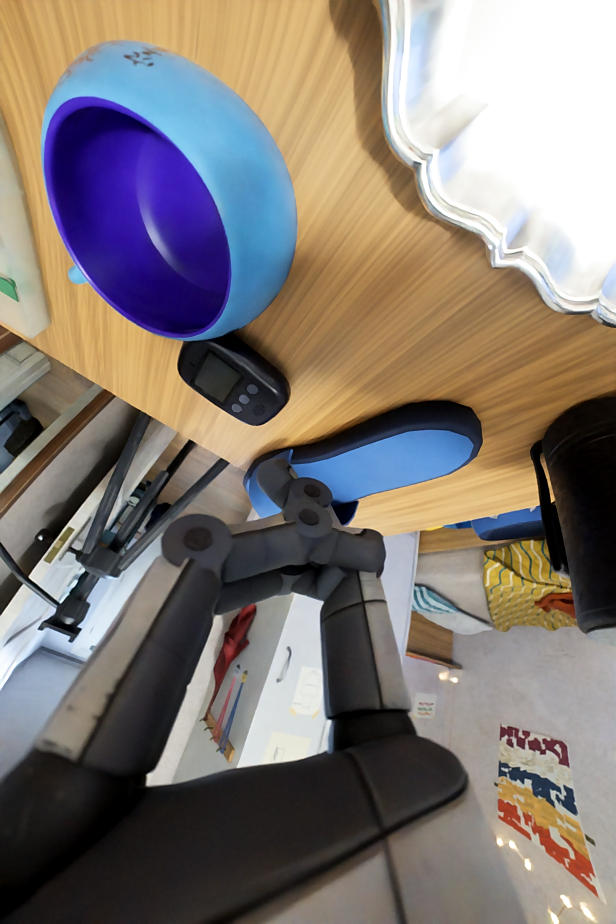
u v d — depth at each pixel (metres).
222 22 0.078
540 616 1.618
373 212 0.115
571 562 0.129
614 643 0.115
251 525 0.079
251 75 0.086
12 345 0.348
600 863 1.170
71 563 1.013
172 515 0.540
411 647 2.211
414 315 0.149
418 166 0.081
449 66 0.066
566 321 0.124
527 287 0.119
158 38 0.084
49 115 0.067
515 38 0.060
